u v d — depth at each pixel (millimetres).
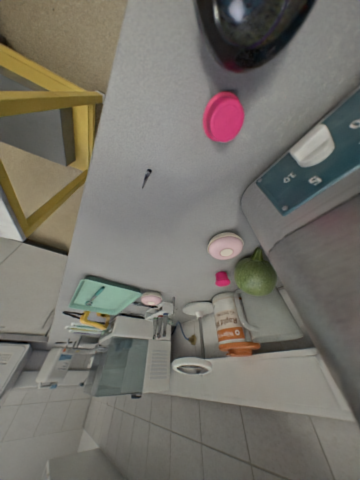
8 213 405
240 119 137
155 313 565
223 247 277
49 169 1047
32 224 511
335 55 129
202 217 260
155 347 651
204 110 154
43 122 608
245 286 303
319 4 111
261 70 134
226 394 447
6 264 1307
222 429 460
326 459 294
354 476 264
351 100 129
